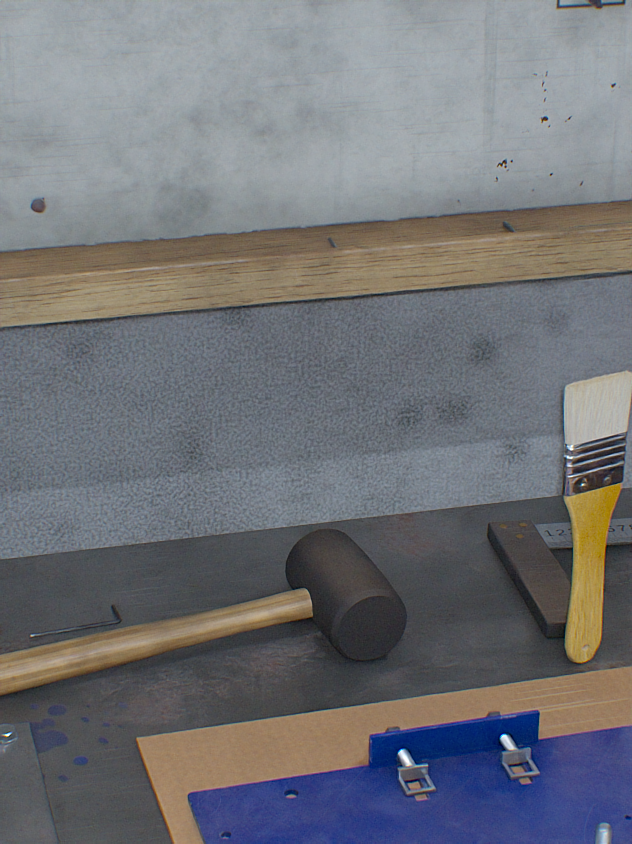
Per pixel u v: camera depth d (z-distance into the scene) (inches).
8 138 59.21
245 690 58.70
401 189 62.81
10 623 61.88
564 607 61.79
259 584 64.04
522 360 67.56
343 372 66.14
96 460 65.26
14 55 58.30
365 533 67.02
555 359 67.84
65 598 63.21
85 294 57.44
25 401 63.87
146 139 60.22
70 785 54.57
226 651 60.55
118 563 65.16
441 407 67.52
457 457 68.42
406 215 63.19
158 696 58.40
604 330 67.86
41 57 58.51
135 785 54.59
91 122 59.62
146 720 57.32
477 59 61.73
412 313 65.90
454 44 61.36
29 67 58.54
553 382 68.17
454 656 60.39
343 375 66.18
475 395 67.65
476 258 59.93
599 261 60.94
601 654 60.54
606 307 67.53
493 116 62.58
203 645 60.84
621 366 68.56
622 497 69.37
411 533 67.04
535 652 60.61
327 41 60.37
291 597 60.46
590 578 58.93
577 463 57.04
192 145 60.63
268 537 66.74
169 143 60.44
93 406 64.49
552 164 63.70
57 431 64.54
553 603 61.98
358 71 60.97
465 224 62.79
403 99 61.66
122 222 61.06
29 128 59.24
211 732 56.46
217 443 66.06
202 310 64.10
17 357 63.23
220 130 60.66
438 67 61.53
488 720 55.12
